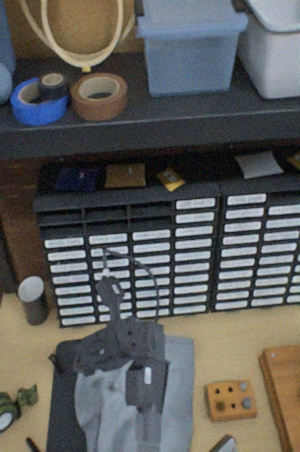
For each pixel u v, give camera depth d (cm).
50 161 103.8
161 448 93.0
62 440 95.1
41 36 82.7
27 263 122.8
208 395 99.7
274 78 72.1
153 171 101.0
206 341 112.5
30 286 117.4
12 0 84.0
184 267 106.8
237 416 97.0
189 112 72.4
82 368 68.7
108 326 73.4
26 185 107.2
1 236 113.6
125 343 70.1
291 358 104.2
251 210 98.0
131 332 69.7
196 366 107.5
